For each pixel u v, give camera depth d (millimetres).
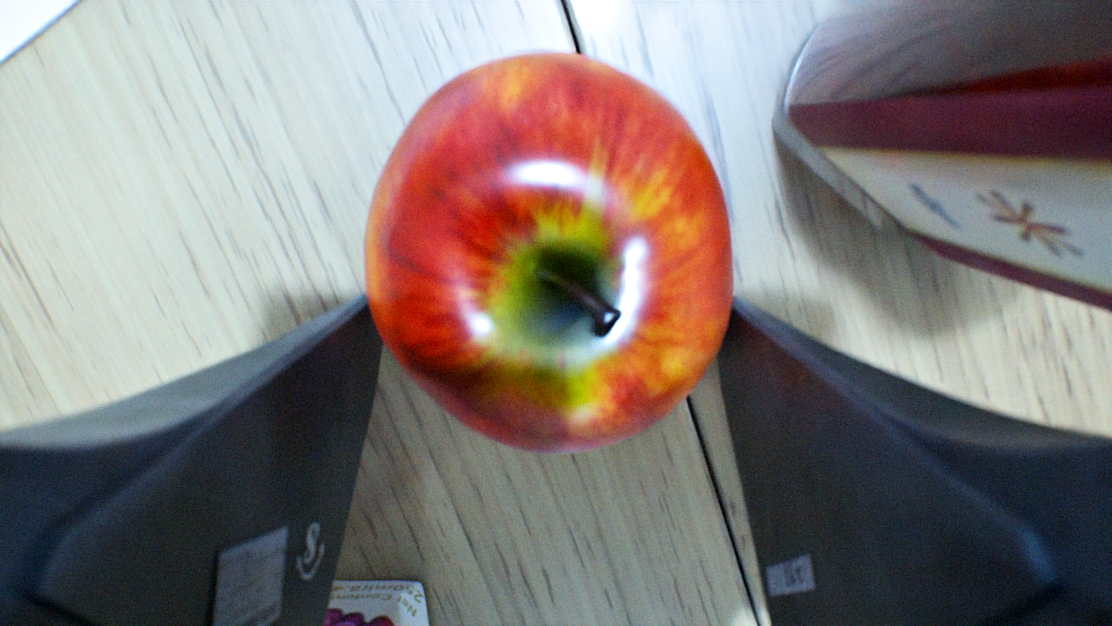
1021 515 59
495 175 107
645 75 160
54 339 175
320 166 165
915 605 74
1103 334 173
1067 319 172
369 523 186
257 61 159
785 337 112
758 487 123
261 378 92
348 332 123
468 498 184
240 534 86
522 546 188
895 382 91
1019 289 171
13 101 161
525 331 114
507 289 116
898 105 101
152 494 68
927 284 170
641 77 160
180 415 76
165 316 173
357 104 161
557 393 113
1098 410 178
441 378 119
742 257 169
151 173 165
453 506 185
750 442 127
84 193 166
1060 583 55
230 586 84
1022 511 59
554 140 107
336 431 120
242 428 85
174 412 78
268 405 92
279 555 98
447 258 112
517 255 116
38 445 55
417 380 126
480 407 118
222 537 82
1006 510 61
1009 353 174
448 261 112
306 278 171
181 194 166
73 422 73
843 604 91
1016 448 59
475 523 186
